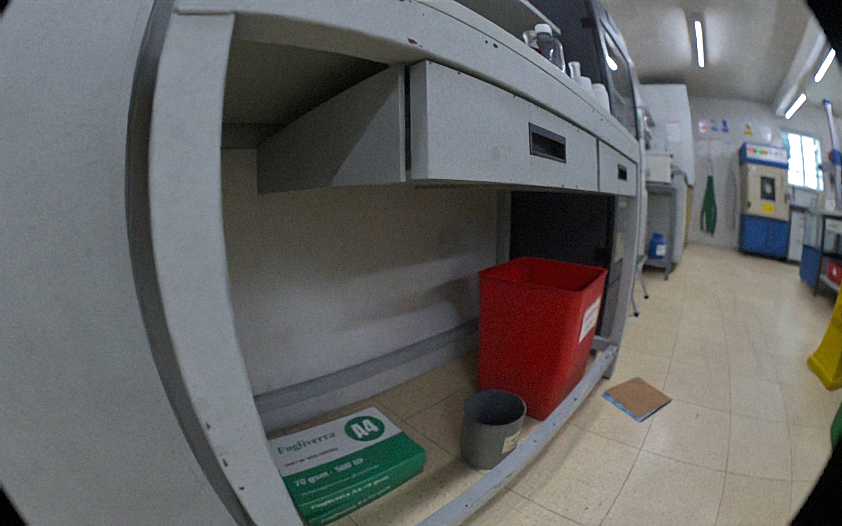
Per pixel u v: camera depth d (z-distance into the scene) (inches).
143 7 5.36
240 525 10.35
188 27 4.31
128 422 6.88
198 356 5.61
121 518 5.48
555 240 43.42
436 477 23.55
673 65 100.69
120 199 6.69
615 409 29.15
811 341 20.47
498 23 34.89
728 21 44.05
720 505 9.46
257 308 26.98
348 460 21.88
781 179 74.40
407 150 10.23
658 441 21.67
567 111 15.03
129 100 6.22
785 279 58.18
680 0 50.66
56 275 5.25
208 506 8.70
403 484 22.78
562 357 27.56
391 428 26.25
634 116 46.61
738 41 50.74
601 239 37.81
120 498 5.82
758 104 87.62
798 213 67.51
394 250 36.32
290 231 28.26
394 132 9.88
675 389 29.17
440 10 8.53
